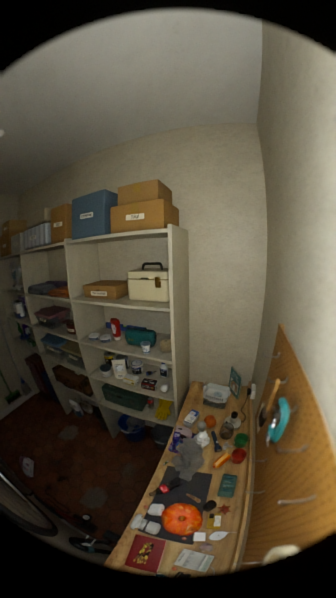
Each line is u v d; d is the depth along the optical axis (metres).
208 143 1.012
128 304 1.060
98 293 1.193
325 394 0.267
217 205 1.115
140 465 1.271
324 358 0.310
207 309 1.299
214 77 0.488
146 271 1.082
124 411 1.353
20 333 1.790
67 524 0.383
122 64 0.358
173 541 0.253
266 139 0.728
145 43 0.242
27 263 1.400
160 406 1.441
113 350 1.175
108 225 1.049
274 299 0.873
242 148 0.961
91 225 1.035
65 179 1.388
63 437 1.421
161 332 1.448
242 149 0.964
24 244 1.284
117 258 1.407
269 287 1.013
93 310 1.427
